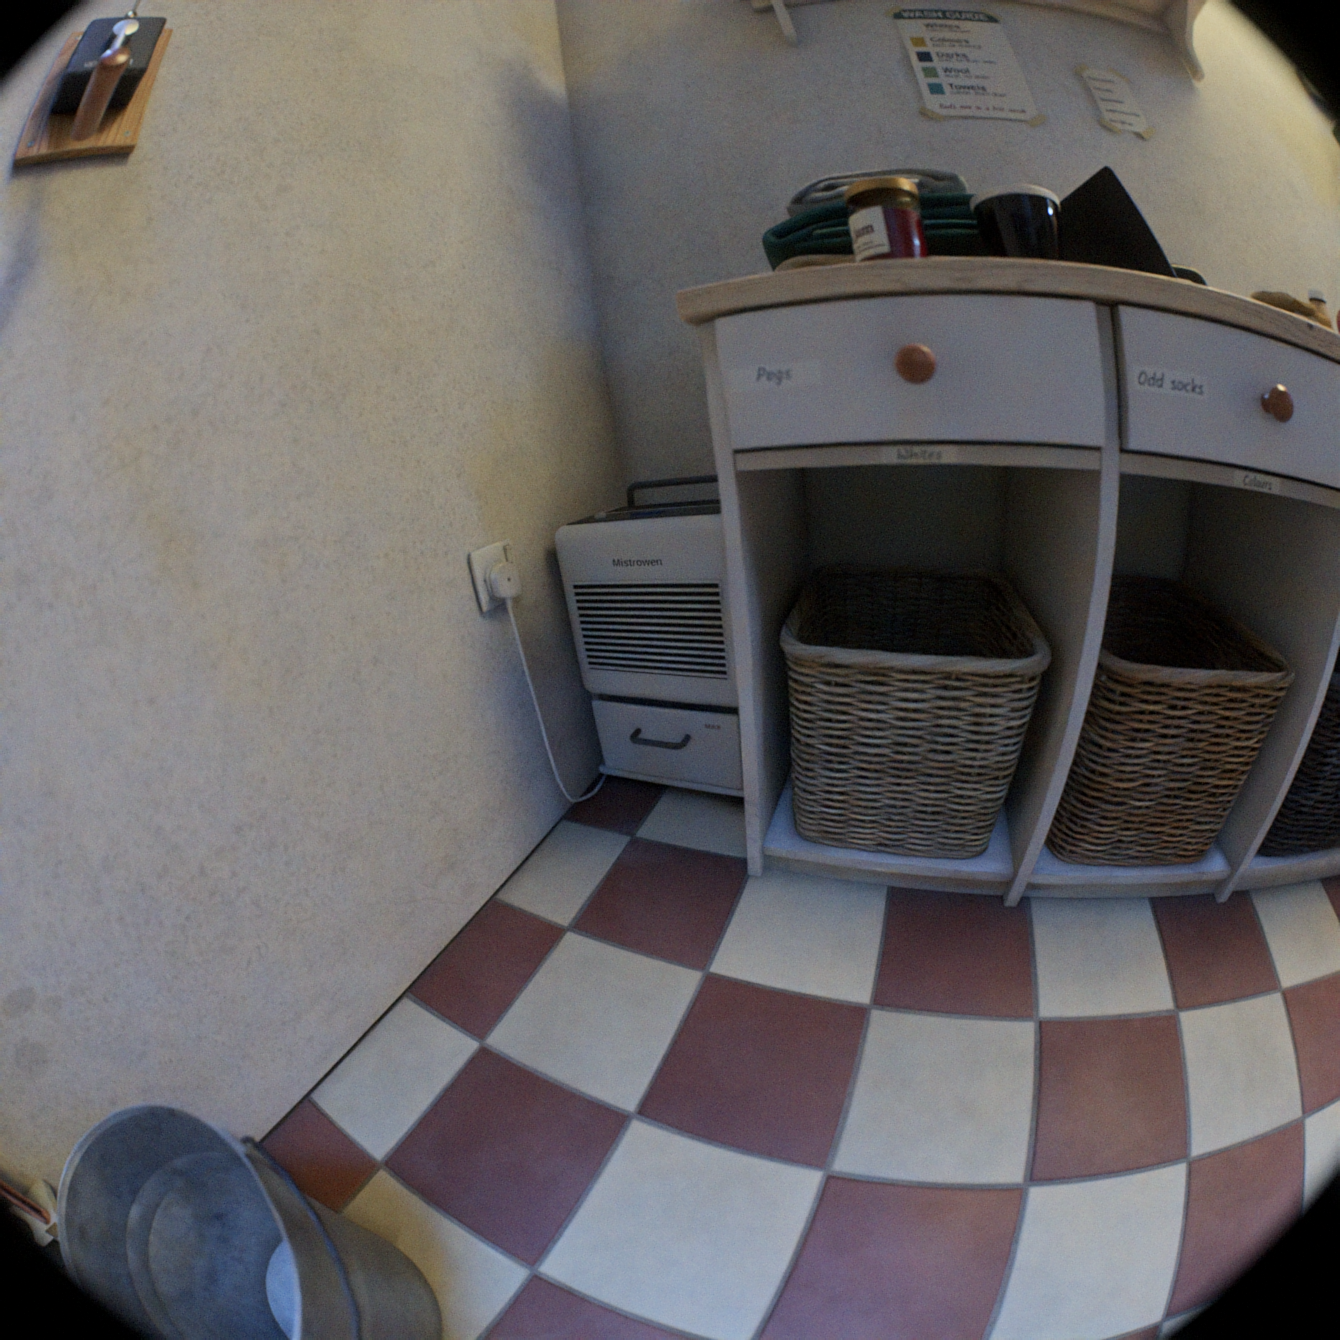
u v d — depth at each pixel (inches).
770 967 21.35
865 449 16.62
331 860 18.48
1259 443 8.51
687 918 25.05
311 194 13.46
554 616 33.07
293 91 9.85
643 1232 10.15
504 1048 18.35
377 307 18.47
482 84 19.13
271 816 16.07
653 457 38.27
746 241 28.43
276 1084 13.35
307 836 17.51
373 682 20.89
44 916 6.77
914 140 20.20
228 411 13.47
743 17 18.54
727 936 23.56
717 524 25.93
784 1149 12.83
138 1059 8.10
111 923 9.18
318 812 18.11
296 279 14.45
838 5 15.43
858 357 14.80
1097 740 17.22
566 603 34.19
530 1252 9.19
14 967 4.88
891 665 19.55
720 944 23.26
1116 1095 9.42
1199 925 14.11
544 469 31.12
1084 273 9.84
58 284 5.67
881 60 17.40
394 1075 16.47
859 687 20.97
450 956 23.58
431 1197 10.97
